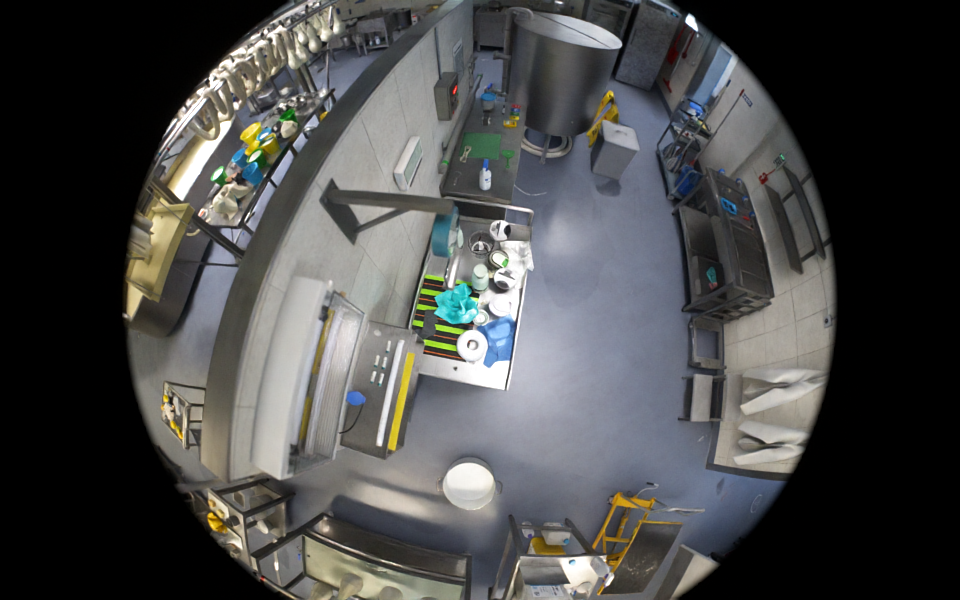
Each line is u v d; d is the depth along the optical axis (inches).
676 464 80.97
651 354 94.43
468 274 69.74
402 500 79.12
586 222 110.98
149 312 70.40
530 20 68.37
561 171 119.41
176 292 86.12
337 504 77.17
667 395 89.55
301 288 23.86
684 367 92.58
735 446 67.39
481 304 67.47
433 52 42.00
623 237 109.22
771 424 53.29
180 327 95.17
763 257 70.43
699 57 88.82
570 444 85.43
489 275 69.64
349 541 67.29
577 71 72.07
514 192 115.02
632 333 96.93
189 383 86.83
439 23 38.65
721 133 88.58
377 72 29.97
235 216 74.92
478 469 82.92
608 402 89.53
